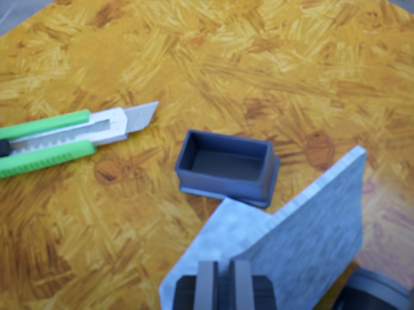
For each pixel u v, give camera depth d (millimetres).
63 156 383
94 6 482
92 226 361
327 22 432
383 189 346
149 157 385
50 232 363
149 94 417
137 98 416
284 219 228
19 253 357
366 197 345
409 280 313
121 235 354
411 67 396
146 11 469
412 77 391
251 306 183
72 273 344
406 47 407
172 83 420
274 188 357
